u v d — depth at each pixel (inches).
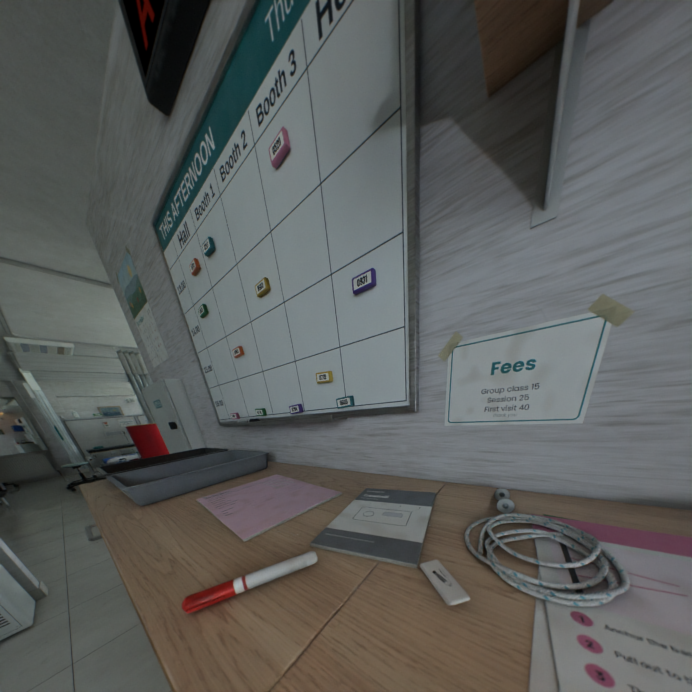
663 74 8.38
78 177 48.93
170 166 24.69
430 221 13.74
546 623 6.73
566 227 10.91
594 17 8.73
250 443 36.90
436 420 17.93
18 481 221.28
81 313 104.26
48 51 32.57
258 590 9.17
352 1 11.93
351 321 18.48
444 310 14.97
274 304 22.56
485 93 10.85
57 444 232.44
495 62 9.66
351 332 18.83
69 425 199.69
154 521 16.88
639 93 8.76
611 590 7.08
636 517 11.38
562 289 11.69
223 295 26.57
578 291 11.41
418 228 13.98
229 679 6.15
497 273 12.87
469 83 11.02
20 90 35.93
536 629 6.59
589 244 10.70
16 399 210.10
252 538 13.13
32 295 87.51
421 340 16.44
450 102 11.59
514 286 12.66
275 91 15.58
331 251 17.35
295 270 19.78
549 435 14.16
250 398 31.16
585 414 12.88
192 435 46.10
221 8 16.13
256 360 27.40
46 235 62.17
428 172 13.01
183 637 7.49
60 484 201.15
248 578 9.04
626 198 9.72
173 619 8.22
